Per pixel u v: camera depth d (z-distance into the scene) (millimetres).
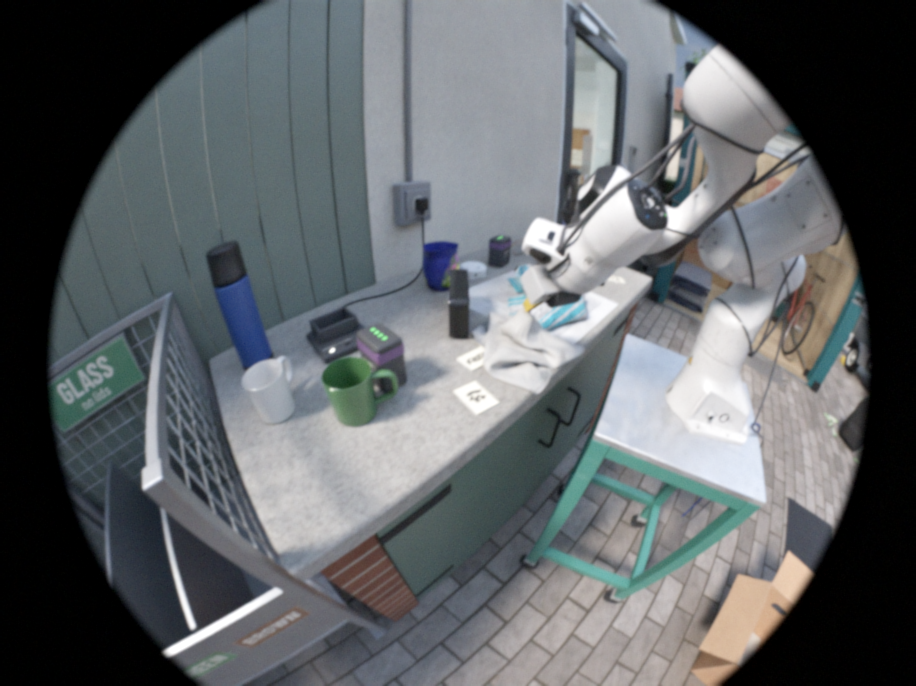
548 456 1016
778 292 302
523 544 1032
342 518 339
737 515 371
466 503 643
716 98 145
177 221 414
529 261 1052
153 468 150
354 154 644
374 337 481
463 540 783
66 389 282
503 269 977
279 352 614
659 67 1622
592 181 343
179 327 486
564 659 657
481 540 938
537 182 1200
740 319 365
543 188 1250
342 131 585
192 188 406
